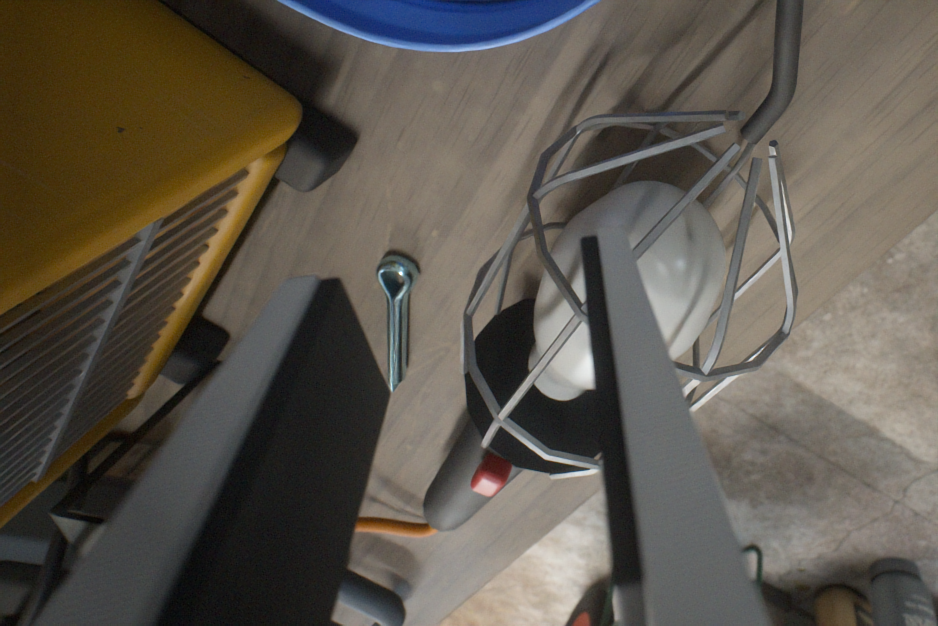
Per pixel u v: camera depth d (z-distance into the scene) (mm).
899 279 1279
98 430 242
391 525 328
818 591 1944
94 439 242
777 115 130
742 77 185
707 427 1598
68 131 127
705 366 125
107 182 126
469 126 205
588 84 192
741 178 192
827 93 184
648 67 187
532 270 235
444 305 251
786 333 148
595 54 187
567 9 157
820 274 220
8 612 282
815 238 212
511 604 2245
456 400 282
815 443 1579
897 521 1707
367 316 260
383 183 222
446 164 215
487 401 153
